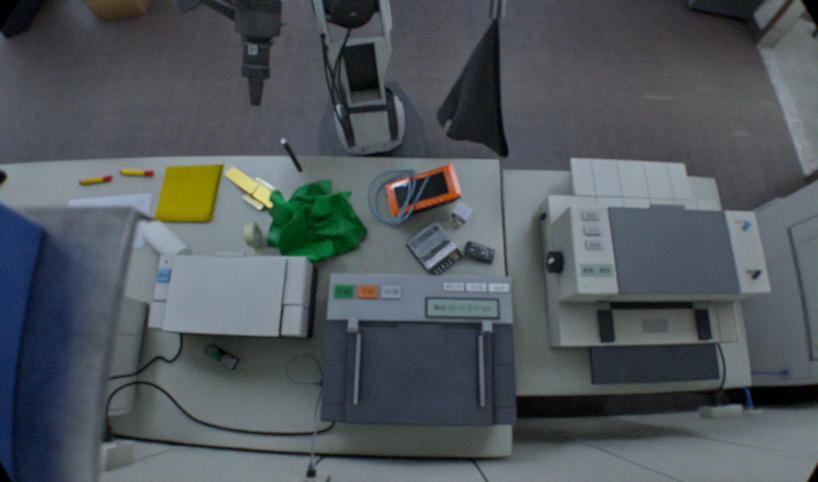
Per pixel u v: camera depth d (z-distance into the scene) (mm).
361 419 674
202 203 906
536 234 954
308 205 877
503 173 1002
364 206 911
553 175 1001
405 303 741
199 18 2070
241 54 1985
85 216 294
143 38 2037
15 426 245
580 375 857
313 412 780
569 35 2022
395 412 678
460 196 859
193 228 896
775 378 1223
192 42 2017
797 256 1162
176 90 1922
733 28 2081
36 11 2137
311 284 799
